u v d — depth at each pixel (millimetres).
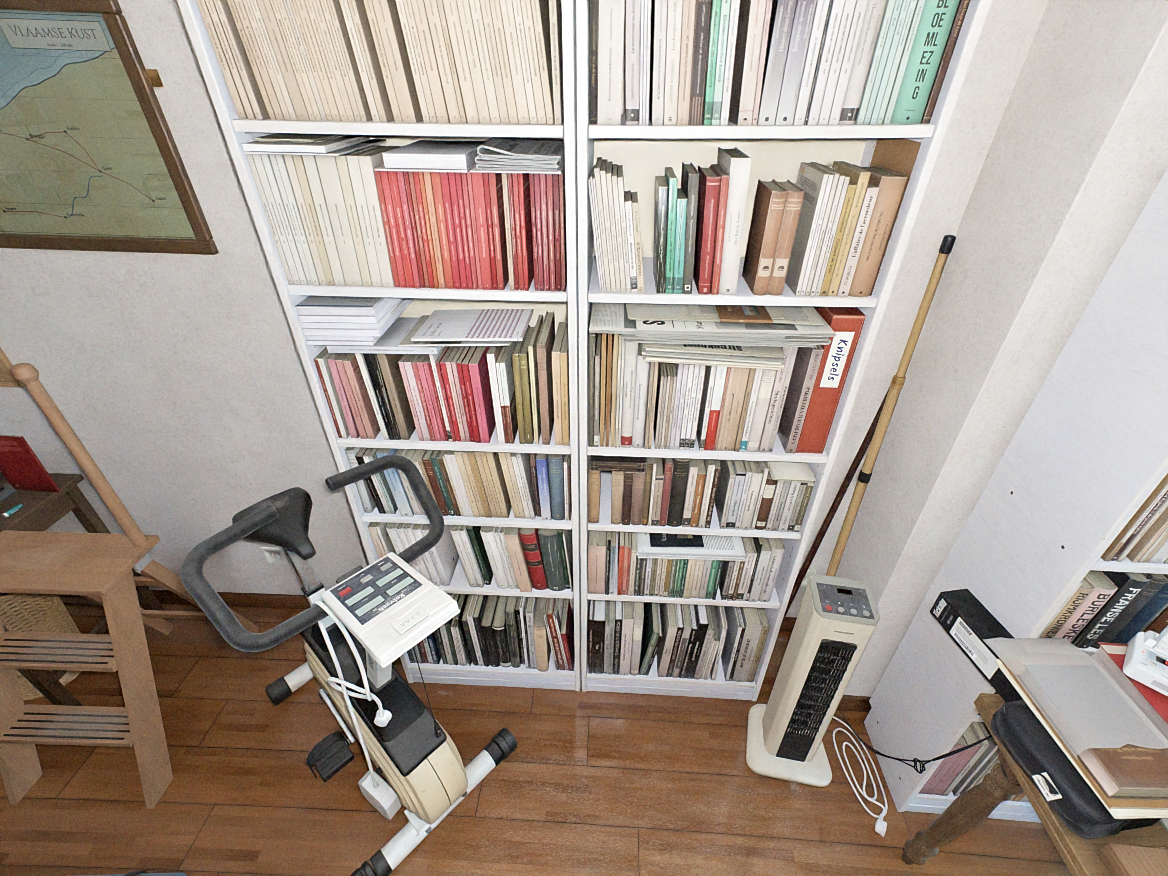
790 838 1539
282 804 1609
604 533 1533
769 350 1110
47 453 1792
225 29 879
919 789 1512
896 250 996
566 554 1524
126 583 1480
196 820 1580
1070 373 1043
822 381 1171
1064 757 959
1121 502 935
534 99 911
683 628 1679
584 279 1057
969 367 1188
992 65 1080
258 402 1632
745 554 1485
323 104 929
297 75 907
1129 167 908
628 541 1503
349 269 1087
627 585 1579
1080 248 981
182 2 850
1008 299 1081
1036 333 1073
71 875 1483
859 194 958
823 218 985
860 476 1541
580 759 1706
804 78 866
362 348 1177
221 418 1673
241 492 1847
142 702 1548
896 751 1607
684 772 1676
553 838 1535
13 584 1416
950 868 1490
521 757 1711
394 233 1042
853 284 1049
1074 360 1035
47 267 1427
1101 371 979
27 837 1556
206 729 1790
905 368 1386
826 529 1687
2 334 1548
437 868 1481
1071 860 913
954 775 1477
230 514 1910
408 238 1043
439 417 1280
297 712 1832
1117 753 912
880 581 1537
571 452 1299
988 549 1244
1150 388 893
